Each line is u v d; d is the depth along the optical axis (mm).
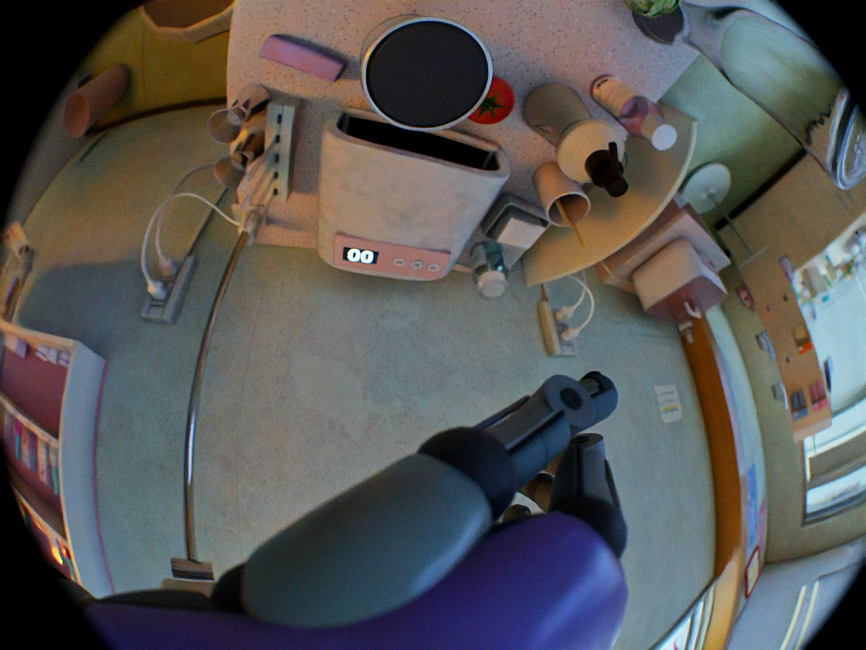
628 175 376
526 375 502
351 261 348
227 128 174
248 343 339
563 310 544
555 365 540
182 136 412
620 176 171
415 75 97
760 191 885
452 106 116
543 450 56
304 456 313
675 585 413
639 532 448
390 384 401
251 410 307
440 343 462
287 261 414
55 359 111
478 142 280
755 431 1049
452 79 102
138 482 183
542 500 96
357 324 420
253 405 311
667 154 277
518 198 377
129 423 207
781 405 1009
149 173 336
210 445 263
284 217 364
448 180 255
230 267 292
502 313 543
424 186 259
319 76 176
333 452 331
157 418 236
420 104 112
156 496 192
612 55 171
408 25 72
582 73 202
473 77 102
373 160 224
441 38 81
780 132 482
